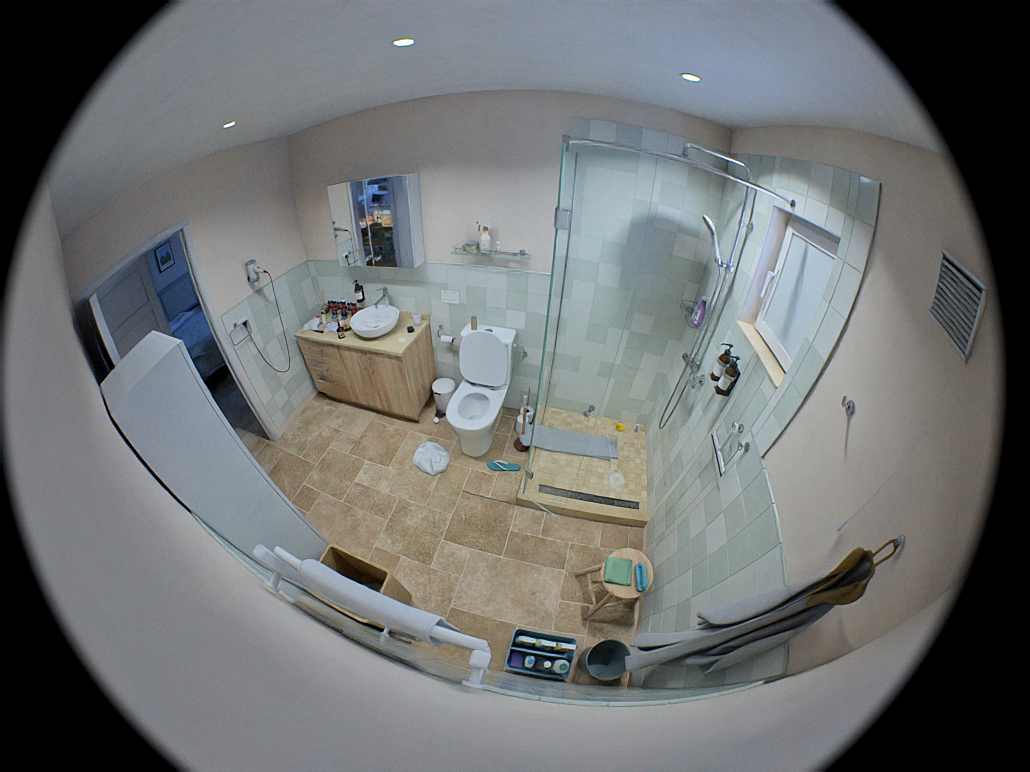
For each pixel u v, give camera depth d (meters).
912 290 0.199
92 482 0.069
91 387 0.263
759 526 0.758
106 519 0.063
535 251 1.944
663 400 2.202
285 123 1.211
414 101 1.424
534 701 0.396
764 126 0.730
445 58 0.745
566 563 1.805
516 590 1.668
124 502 0.124
